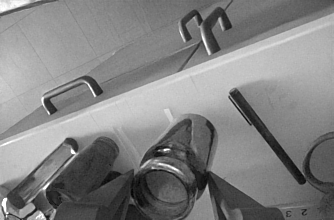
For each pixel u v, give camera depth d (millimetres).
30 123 617
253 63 300
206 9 1005
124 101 375
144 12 1255
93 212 135
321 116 305
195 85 333
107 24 1335
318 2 384
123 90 470
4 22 1509
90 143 431
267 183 367
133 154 415
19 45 1552
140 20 1277
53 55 1515
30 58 1572
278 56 289
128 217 443
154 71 487
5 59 1630
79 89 725
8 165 522
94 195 164
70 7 1352
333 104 295
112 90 513
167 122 370
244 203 158
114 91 497
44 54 1530
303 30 277
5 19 1498
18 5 445
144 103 367
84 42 1419
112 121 397
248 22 481
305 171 324
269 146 341
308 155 316
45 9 1397
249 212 136
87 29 1380
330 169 331
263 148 345
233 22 545
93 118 405
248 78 310
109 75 694
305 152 331
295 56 285
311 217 339
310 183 323
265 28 394
